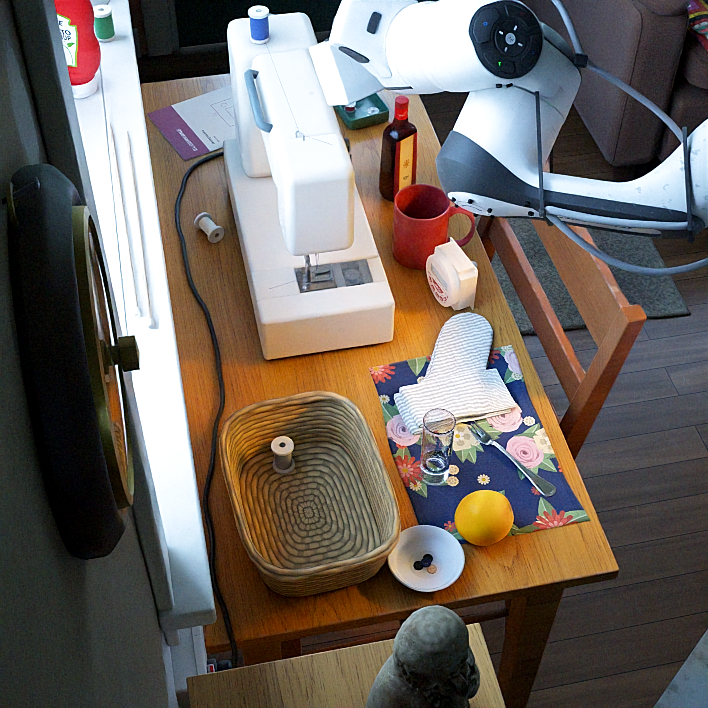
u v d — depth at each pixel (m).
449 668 0.857
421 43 1.044
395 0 1.099
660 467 2.349
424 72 1.061
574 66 1.083
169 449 1.093
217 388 1.515
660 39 2.571
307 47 1.538
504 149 1.060
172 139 1.873
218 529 1.365
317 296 1.512
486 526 1.306
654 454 2.371
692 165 1.002
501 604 2.132
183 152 1.850
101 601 0.553
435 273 1.608
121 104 1.468
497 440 1.458
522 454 1.443
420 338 1.578
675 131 1.101
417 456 1.440
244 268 1.670
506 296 2.674
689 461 2.360
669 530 2.245
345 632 2.091
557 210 1.041
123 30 1.586
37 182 0.416
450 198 1.110
